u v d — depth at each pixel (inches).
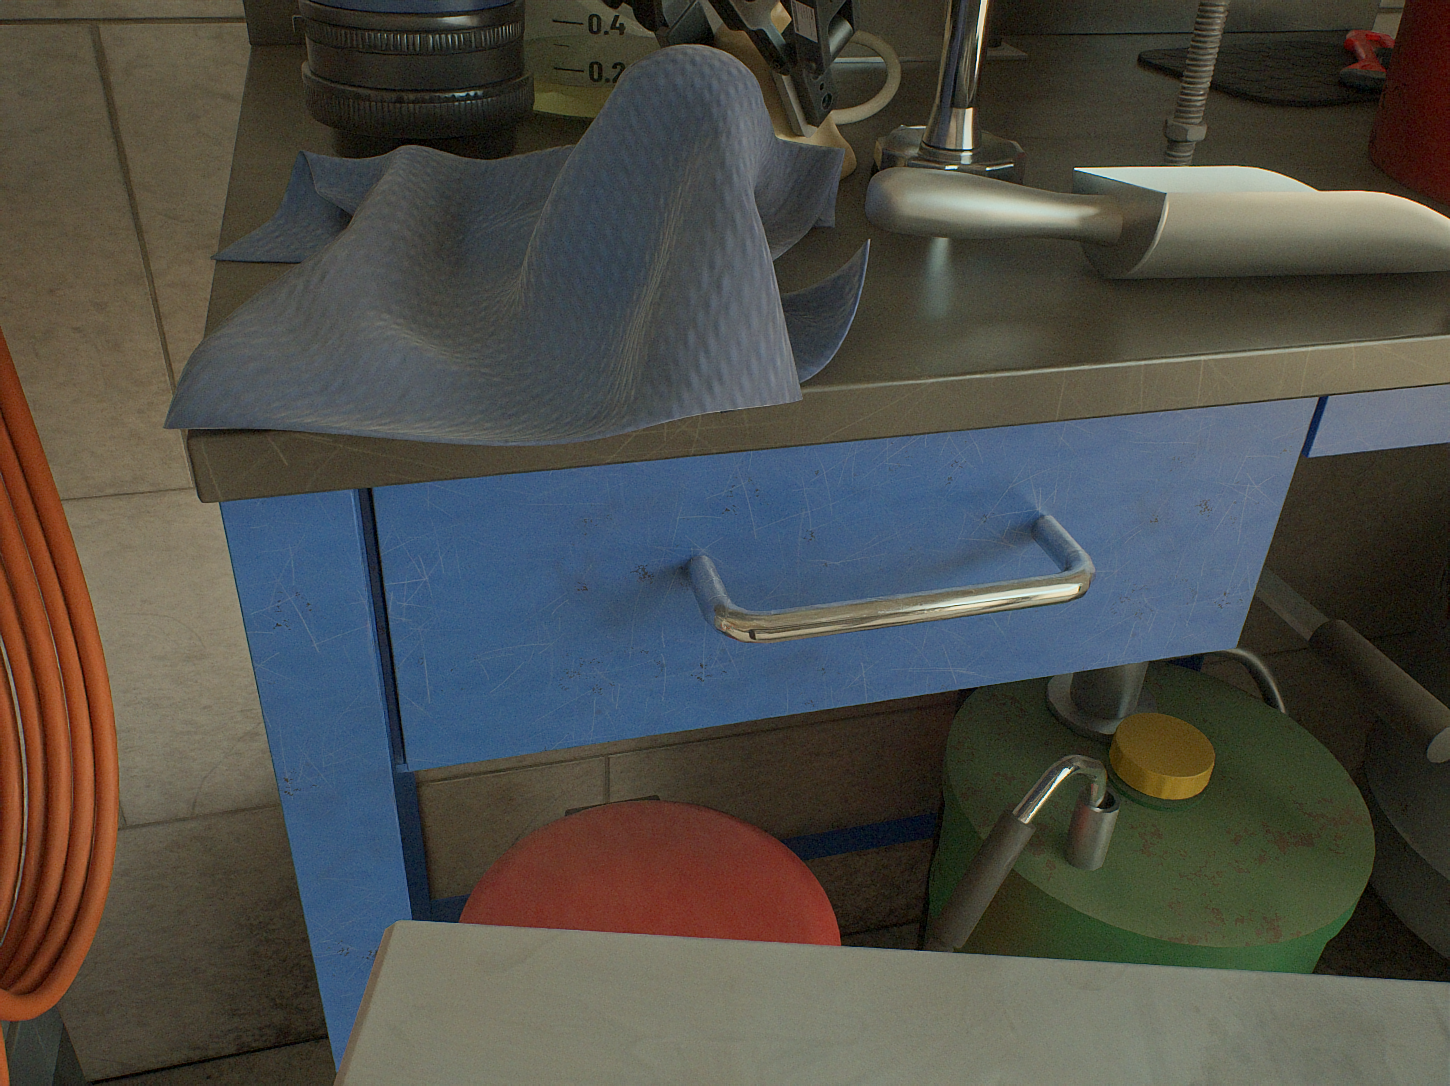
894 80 27.06
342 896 17.00
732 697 16.99
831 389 14.43
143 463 32.20
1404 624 49.18
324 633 14.70
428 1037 5.29
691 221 13.13
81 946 26.89
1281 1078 5.30
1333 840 32.58
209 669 36.02
